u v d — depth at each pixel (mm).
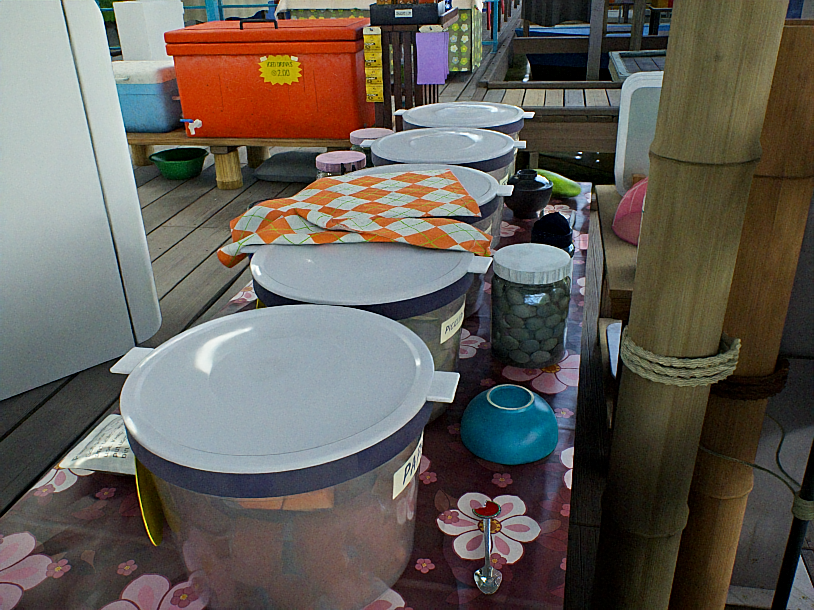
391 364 681
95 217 1922
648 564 984
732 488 1058
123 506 823
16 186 1770
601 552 1038
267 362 689
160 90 3497
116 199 1946
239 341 732
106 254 1972
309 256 930
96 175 1892
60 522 803
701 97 731
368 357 694
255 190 3539
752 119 737
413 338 721
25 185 1783
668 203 790
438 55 2976
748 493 1077
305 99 3294
